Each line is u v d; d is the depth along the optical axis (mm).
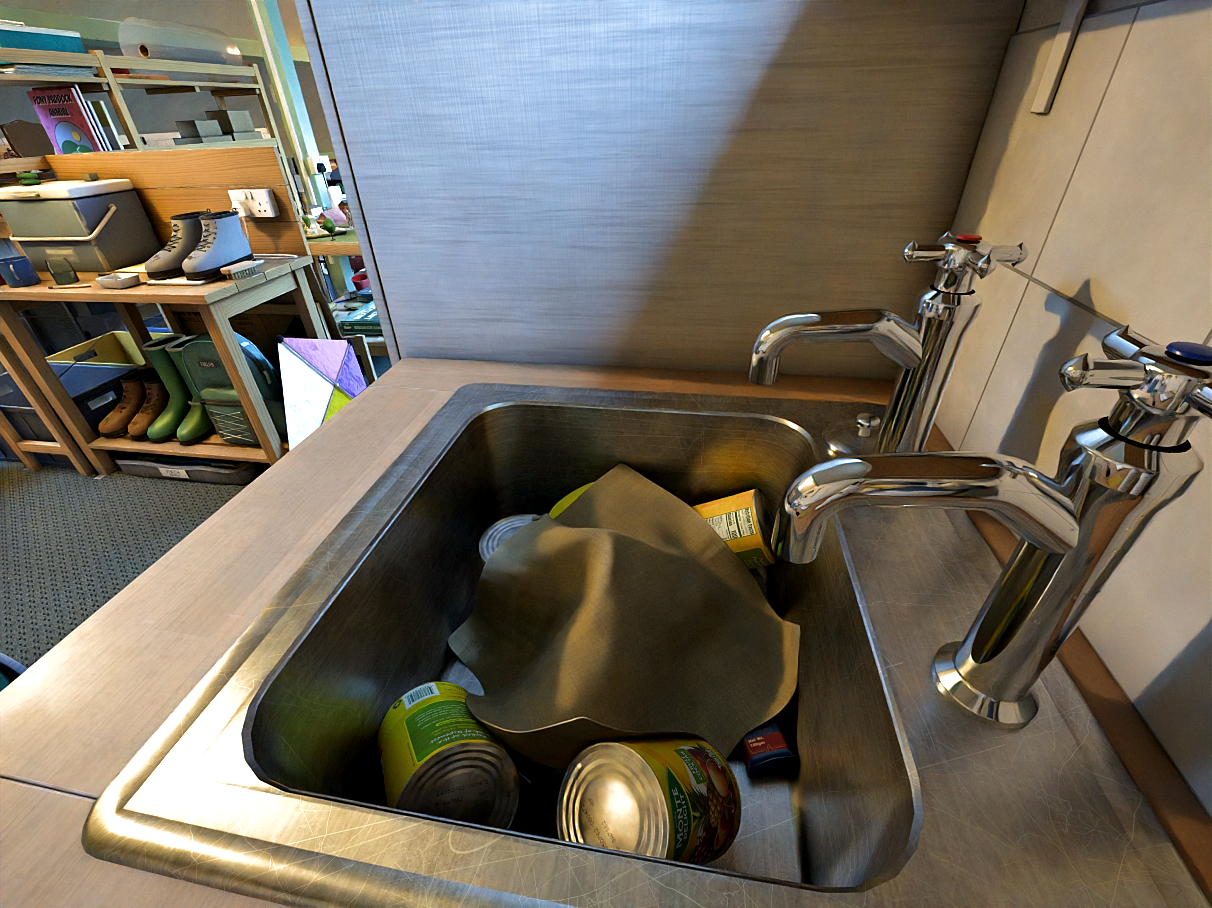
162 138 4503
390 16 471
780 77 450
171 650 302
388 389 587
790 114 464
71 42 1900
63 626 1429
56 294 1566
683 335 594
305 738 308
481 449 546
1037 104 361
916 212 489
